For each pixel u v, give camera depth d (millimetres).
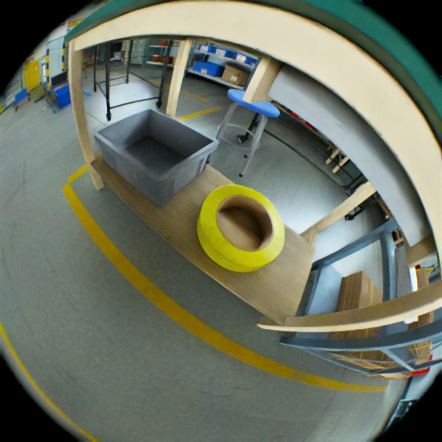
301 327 376
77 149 709
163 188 440
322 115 158
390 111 52
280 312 475
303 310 715
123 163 407
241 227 584
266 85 164
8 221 309
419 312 100
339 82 65
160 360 433
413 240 155
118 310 472
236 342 557
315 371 549
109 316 445
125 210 668
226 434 285
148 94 1304
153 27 72
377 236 470
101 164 511
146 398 319
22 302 238
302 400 441
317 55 58
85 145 419
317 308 611
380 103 54
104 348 372
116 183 499
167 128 587
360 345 258
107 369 328
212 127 1231
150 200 511
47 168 564
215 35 74
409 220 148
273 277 530
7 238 281
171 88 607
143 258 604
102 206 632
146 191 486
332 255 701
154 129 621
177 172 428
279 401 432
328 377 535
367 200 1871
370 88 52
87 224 566
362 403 389
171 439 209
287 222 963
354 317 239
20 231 356
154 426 238
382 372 371
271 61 119
